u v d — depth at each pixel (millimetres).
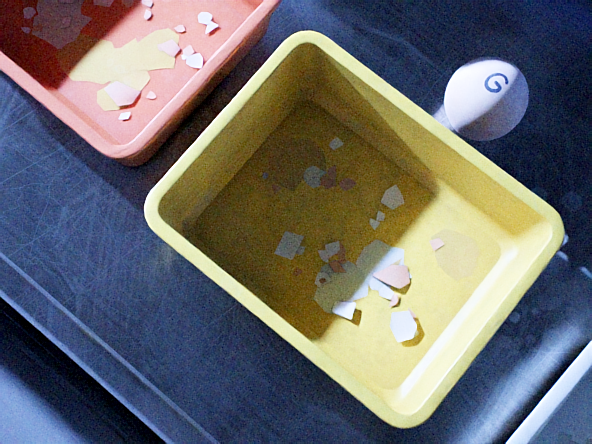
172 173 468
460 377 448
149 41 534
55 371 1056
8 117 525
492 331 453
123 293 503
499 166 525
